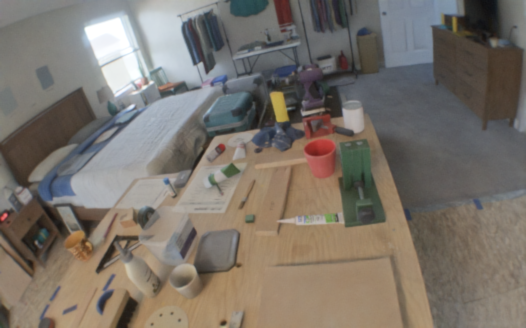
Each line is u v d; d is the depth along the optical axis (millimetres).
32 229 2315
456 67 2455
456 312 1052
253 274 634
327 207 760
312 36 4275
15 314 1603
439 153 2091
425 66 3903
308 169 934
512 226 1286
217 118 2163
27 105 2440
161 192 1170
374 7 3808
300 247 667
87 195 1953
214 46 4127
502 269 1109
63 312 693
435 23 3618
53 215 2418
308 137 1097
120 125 2929
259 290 591
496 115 2031
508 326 844
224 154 1182
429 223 1565
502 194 1512
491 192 1564
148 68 4893
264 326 477
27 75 2418
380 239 617
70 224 2348
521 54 1644
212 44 4117
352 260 593
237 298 586
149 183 1267
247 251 700
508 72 1779
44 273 2033
